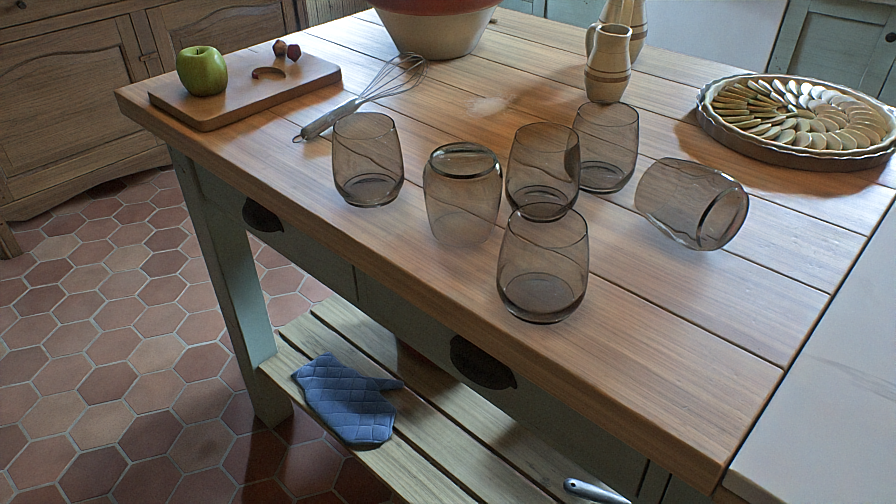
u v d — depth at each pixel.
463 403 1.339
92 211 2.364
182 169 1.116
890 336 0.580
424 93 1.028
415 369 1.417
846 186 0.787
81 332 1.852
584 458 0.680
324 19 3.056
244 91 0.995
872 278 0.646
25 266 2.103
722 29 2.519
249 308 1.336
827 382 0.538
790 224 0.723
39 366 1.747
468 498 1.165
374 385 1.371
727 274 0.654
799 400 0.523
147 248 2.177
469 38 1.118
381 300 0.837
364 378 1.388
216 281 1.293
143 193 2.460
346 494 1.426
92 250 2.170
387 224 0.733
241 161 0.856
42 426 1.586
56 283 2.033
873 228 0.716
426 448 1.252
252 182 0.832
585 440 0.663
